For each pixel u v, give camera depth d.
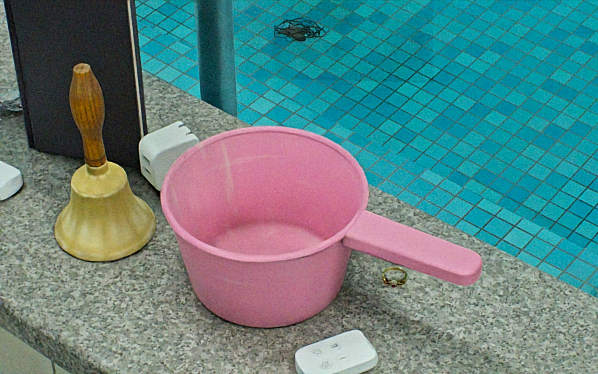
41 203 1.165
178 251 1.119
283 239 1.125
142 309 1.069
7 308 1.079
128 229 1.112
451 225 1.142
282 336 1.046
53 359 1.072
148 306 1.072
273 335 1.047
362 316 1.062
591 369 1.019
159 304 1.073
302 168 1.105
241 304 1.029
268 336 1.047
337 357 1.013
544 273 1.097
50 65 1.150
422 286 1.086
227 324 1.056
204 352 1.035
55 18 1.116
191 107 1.266
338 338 1.029
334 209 1.099
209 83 1.410
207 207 1.106
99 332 1.051
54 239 1.131
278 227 1.136
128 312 1.067
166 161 1.154
